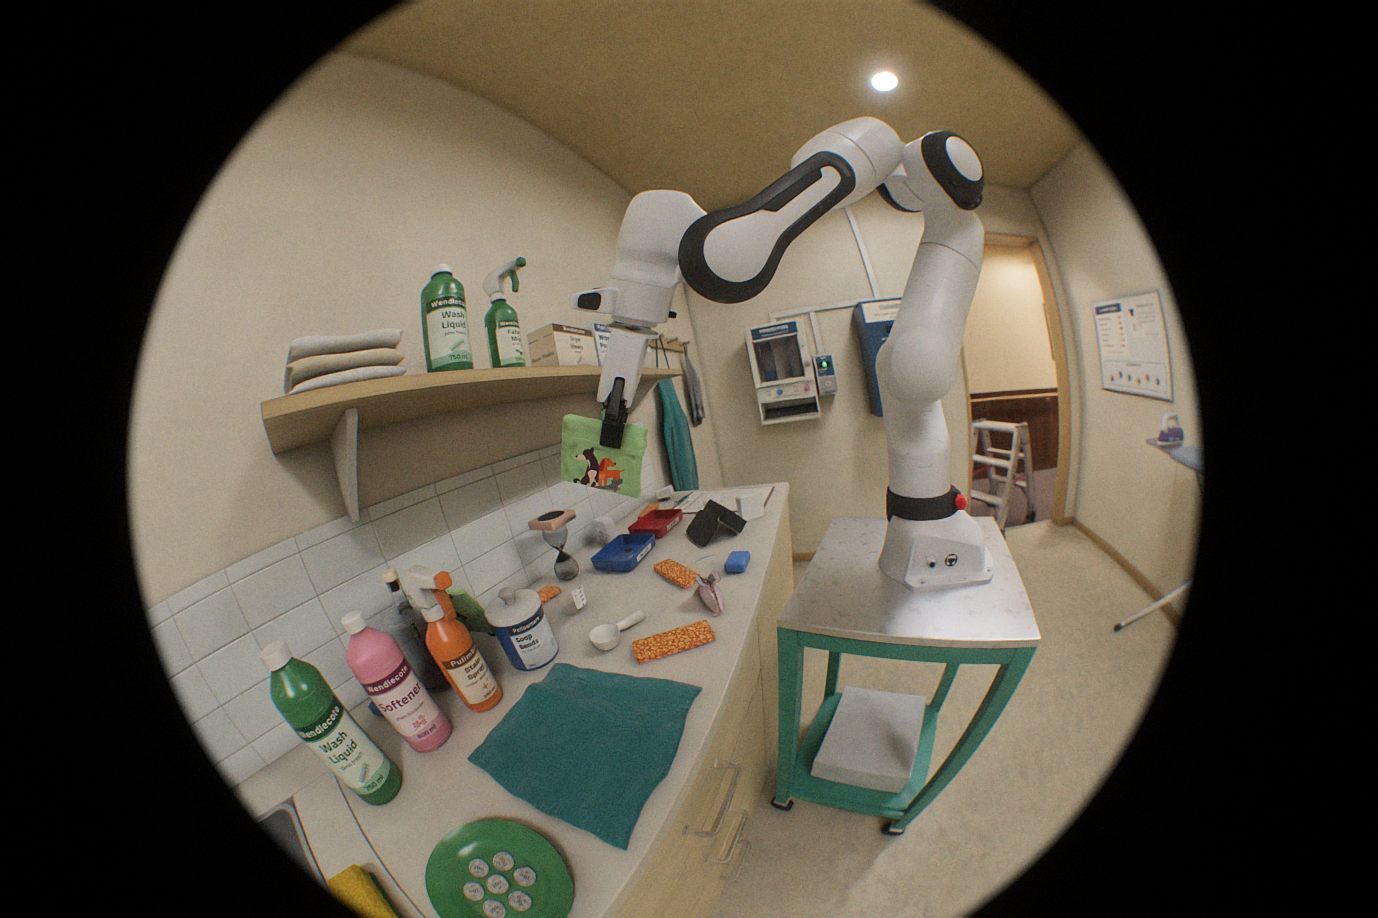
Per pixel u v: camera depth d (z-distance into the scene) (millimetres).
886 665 1031
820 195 238
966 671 780
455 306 408
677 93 680
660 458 1417
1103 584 526
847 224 1416
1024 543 1247
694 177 1318
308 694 130
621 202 1303
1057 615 662
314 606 279
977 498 1568
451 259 553
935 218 268
